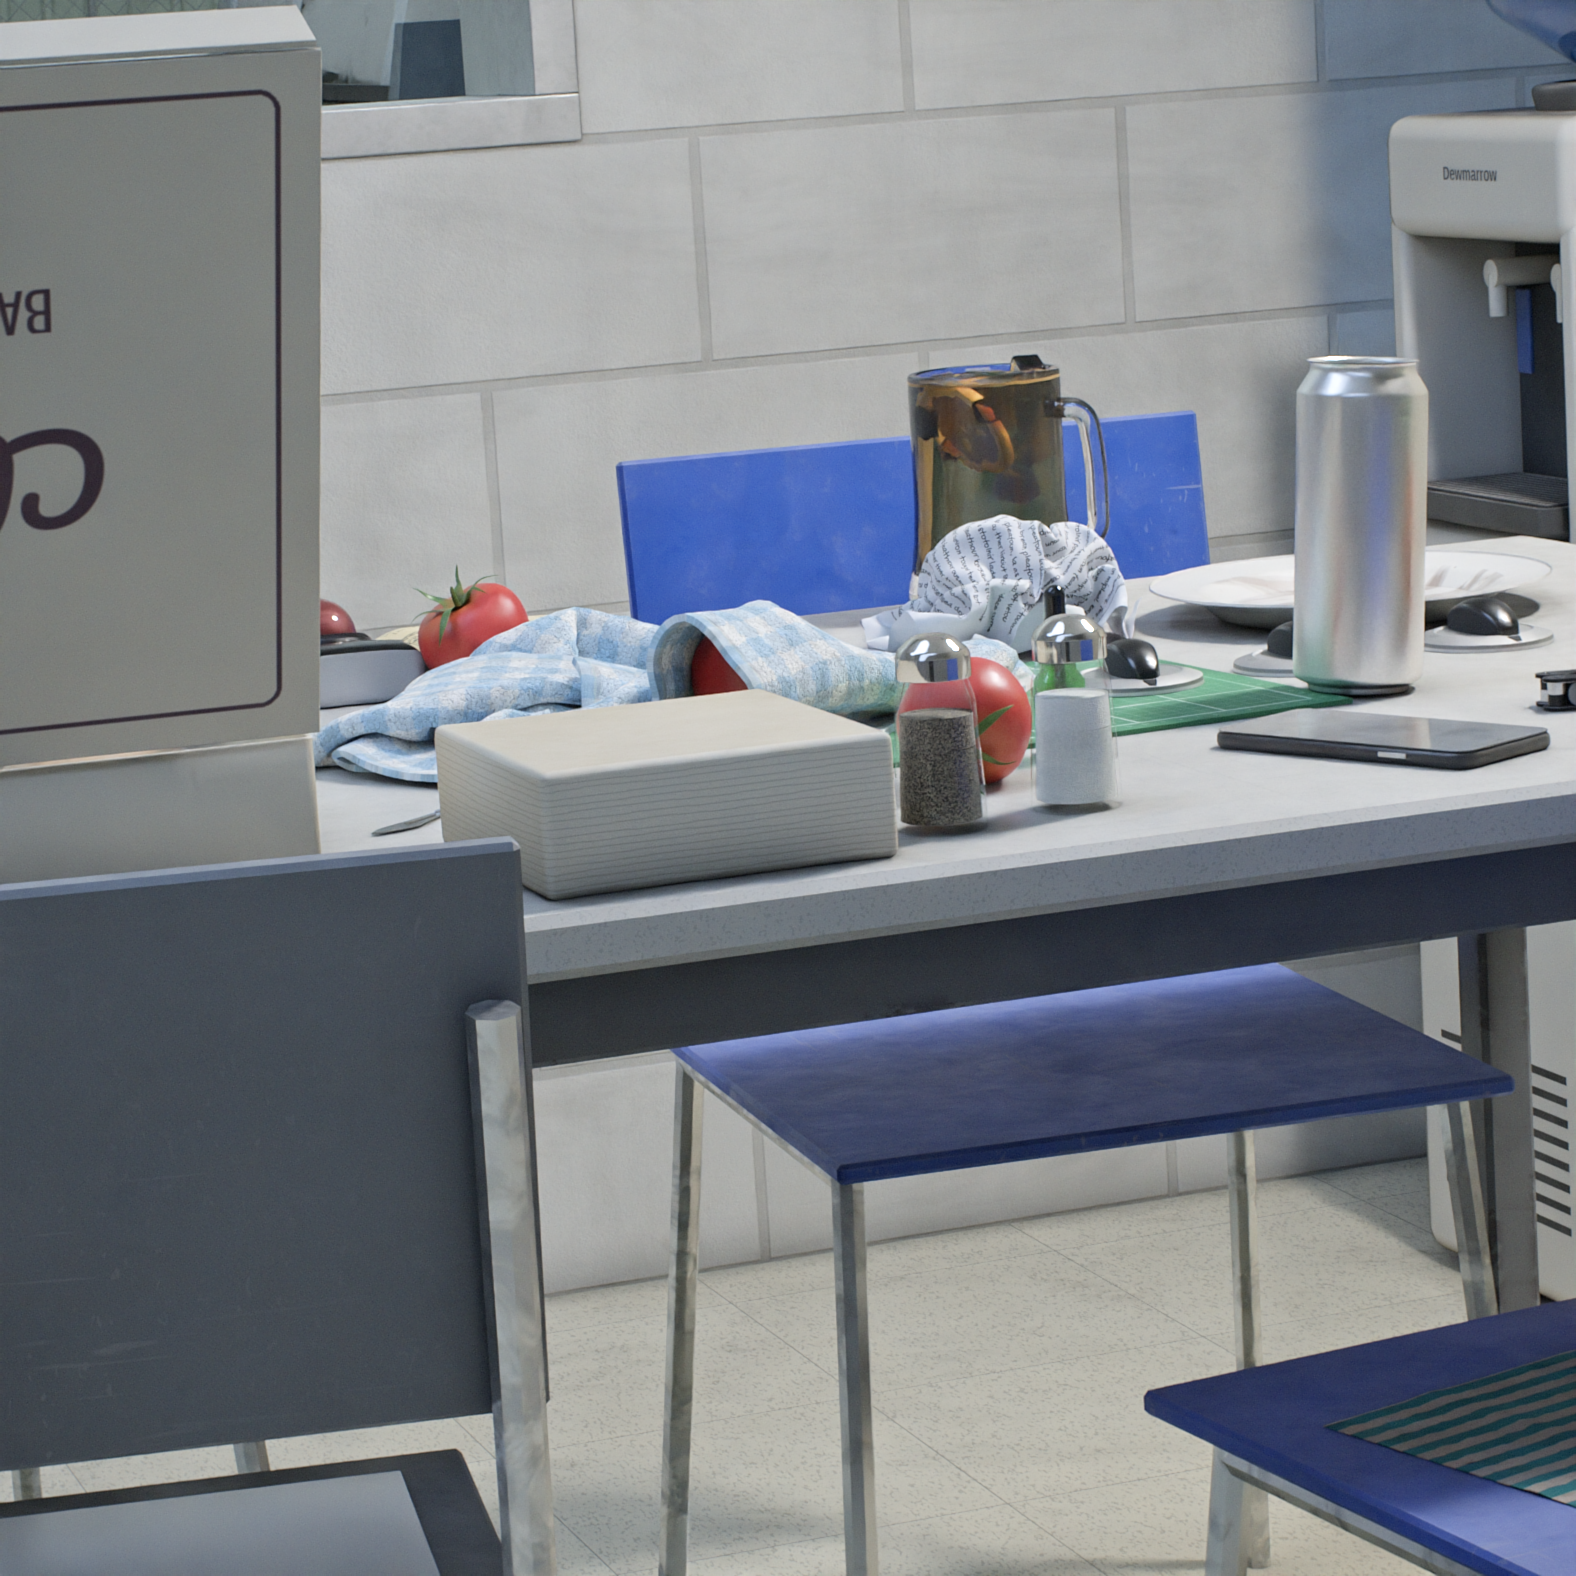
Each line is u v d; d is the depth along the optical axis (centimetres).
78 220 182.3
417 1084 163.9
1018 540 256.1
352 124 380.0
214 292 185.7
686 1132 298.3
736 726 200.1
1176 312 408.6
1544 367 380.6
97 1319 164.0
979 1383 368.1
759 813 194.4
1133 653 236.7
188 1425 165.9
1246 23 407.2
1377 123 413.0
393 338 384.1
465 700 228.6
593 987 194.2
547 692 229.5
